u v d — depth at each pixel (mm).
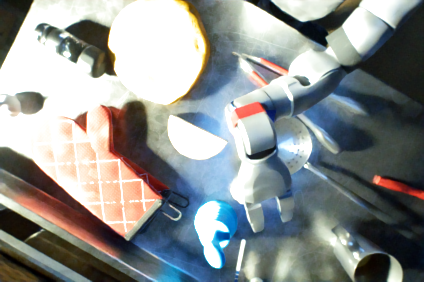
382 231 612
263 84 571
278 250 626
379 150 596
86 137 576
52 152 580
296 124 584
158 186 604
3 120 625
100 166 579
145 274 563
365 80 584
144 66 562
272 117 407
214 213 577
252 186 414
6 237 625
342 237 526
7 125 625
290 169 597
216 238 513
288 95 406
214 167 615
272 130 361
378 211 579
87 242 560
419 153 593
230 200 620
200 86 600
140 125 613
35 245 839
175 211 627
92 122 572
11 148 630
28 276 594
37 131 578
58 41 543
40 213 564
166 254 638
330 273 626
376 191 605
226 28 586
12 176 630
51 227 558
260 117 367
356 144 597
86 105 614
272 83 426
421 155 594
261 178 408
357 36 387
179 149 587
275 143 385
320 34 742
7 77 615
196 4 585
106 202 586
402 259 616
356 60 406
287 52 586
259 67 591
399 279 510
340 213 612
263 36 585
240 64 592
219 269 636
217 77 597
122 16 553
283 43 584
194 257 636
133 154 620
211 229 542
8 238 625
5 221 1584
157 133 613
